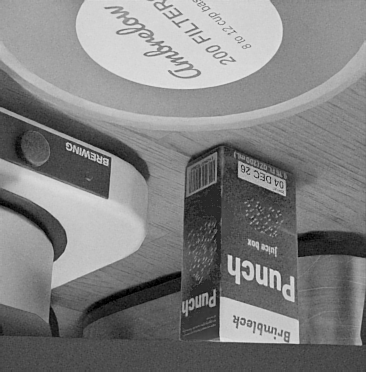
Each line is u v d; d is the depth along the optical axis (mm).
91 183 480
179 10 271
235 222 488
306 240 606
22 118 467
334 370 56
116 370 55
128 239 520
